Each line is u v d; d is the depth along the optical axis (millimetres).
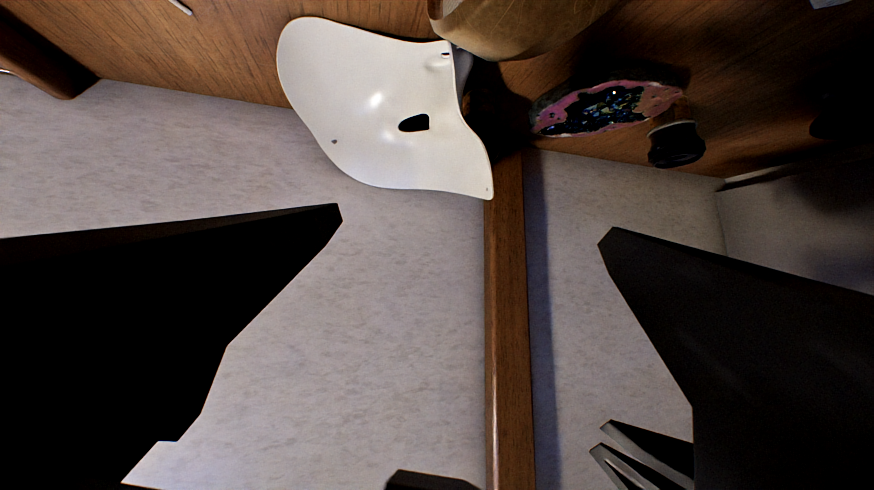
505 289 249
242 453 190
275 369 205
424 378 233
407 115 205
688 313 53
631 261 68
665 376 304
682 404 302
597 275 306
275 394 202
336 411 210
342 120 217
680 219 362
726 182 403
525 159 310
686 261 54
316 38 167
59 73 193
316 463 200
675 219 359
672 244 61
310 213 71
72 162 196
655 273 61
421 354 236
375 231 247
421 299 246
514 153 283
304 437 202
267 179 230
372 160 238
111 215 196
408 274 247
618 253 73
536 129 228
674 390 303
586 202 323
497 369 232
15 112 193
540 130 229
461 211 275
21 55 171
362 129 223
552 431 255
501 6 76
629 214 338
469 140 191
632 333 303
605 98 199
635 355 298
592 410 271
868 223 271
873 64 168
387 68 183
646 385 294
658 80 172
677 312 55
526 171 307
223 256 51
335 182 246
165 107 220
